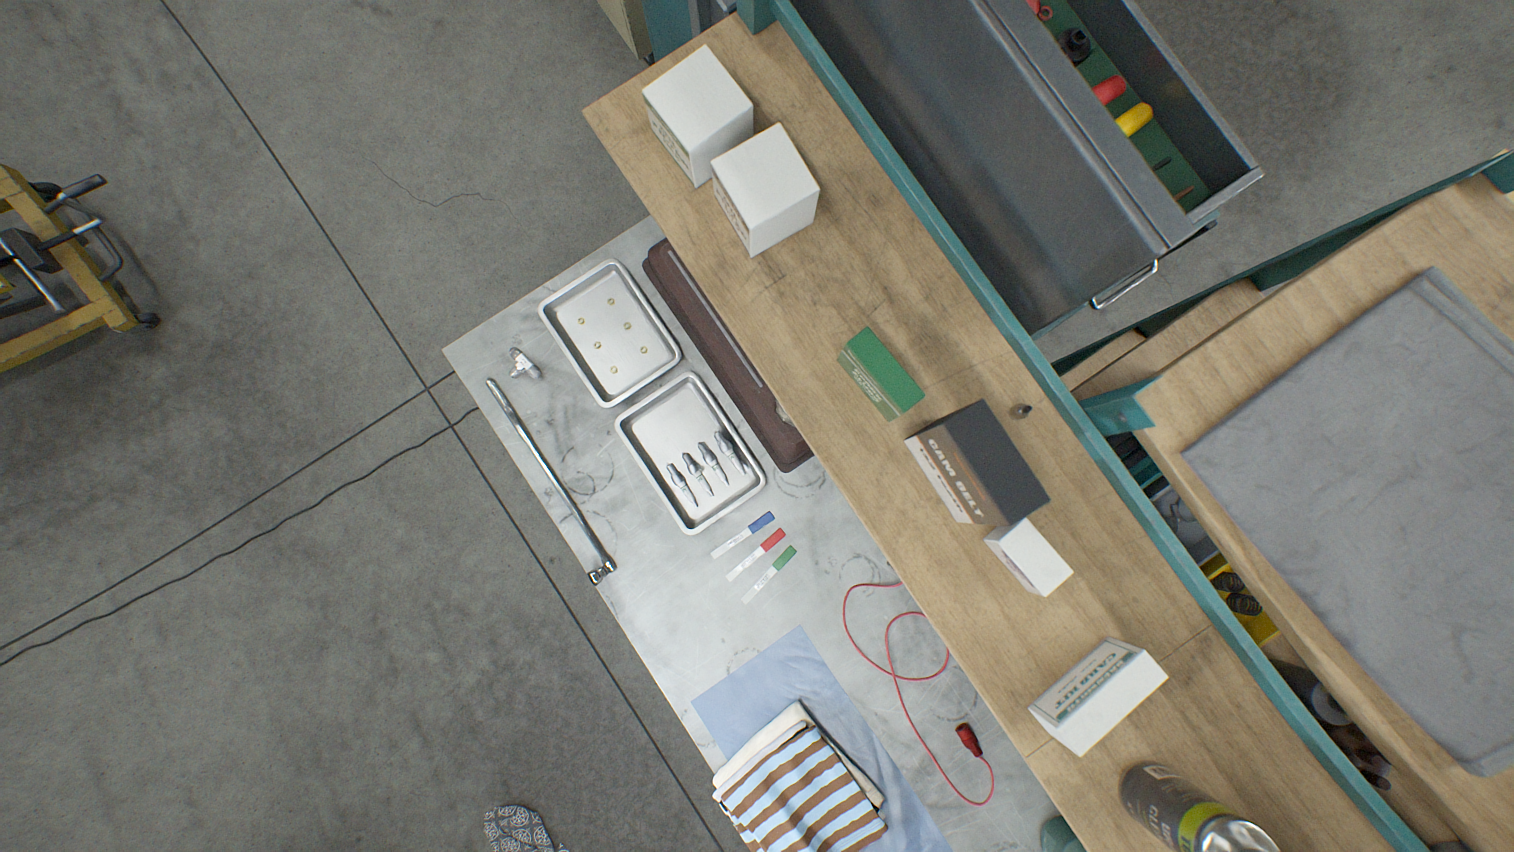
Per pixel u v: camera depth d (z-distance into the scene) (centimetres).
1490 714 83.9
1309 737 87.9
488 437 232.6
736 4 108.7
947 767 136.9
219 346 235.2
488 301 236.8
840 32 97.5
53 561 229.0
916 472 97.3
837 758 132.9
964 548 96.3
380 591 228.1
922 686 138.2
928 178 99.3
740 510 141.2
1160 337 126.3
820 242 100.2
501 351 144.1
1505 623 84.6
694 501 139.7
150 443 232.3
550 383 143.5
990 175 86.6
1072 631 95.4
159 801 222.6
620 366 143.4
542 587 228.3
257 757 223.6
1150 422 85.9
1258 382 89.2
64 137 241.1
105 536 229.6
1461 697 84.1
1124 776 93.1
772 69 102.5
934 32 80.4
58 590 228.2
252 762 223.4
